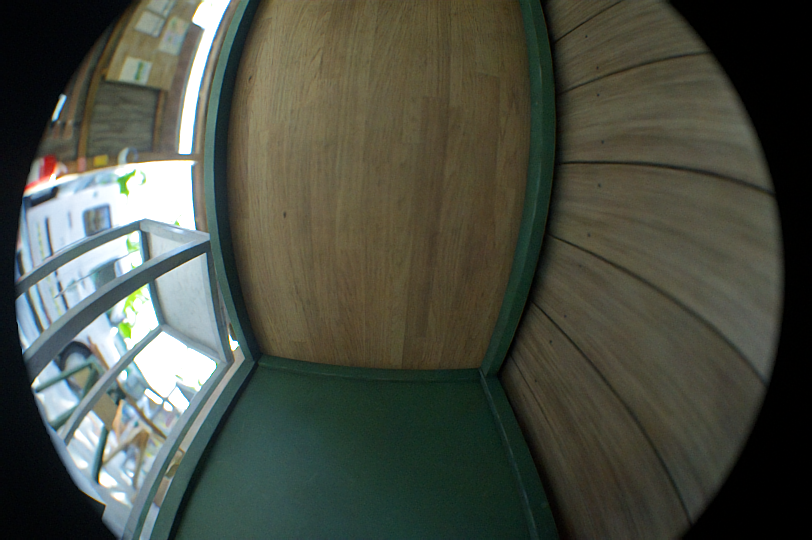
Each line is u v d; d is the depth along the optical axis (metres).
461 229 0.364
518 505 0.185
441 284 0.405
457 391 0.443
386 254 0.380
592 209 0.238
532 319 0.401
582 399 0.222
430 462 0.286
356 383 0.452
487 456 0.288
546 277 0.363
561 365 0.291
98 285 1.395
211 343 0.524
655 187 0.118
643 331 0.143
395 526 0.175
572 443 0.207
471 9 0.181
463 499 0.215
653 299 0.134
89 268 0.793
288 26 0.188
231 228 0.350
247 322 0.423
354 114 0.285
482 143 0.305
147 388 3.219
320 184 0.330
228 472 0.192
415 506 0.209
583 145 0.229
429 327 0.443
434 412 0.390
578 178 0.259
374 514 0.193
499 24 0.193
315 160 0.313
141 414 0.496
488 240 0.372
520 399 0.392
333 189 0.334
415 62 0.246
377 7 0.186
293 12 0.171
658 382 0.103
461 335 0.454
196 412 0.339
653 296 0.134
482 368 0.481
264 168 0.311
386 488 0.238
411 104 0.280
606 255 0.216
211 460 0.196
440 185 0.335
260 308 0.423
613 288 0.202
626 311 0.175
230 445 0.242
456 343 0.463
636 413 0.119
